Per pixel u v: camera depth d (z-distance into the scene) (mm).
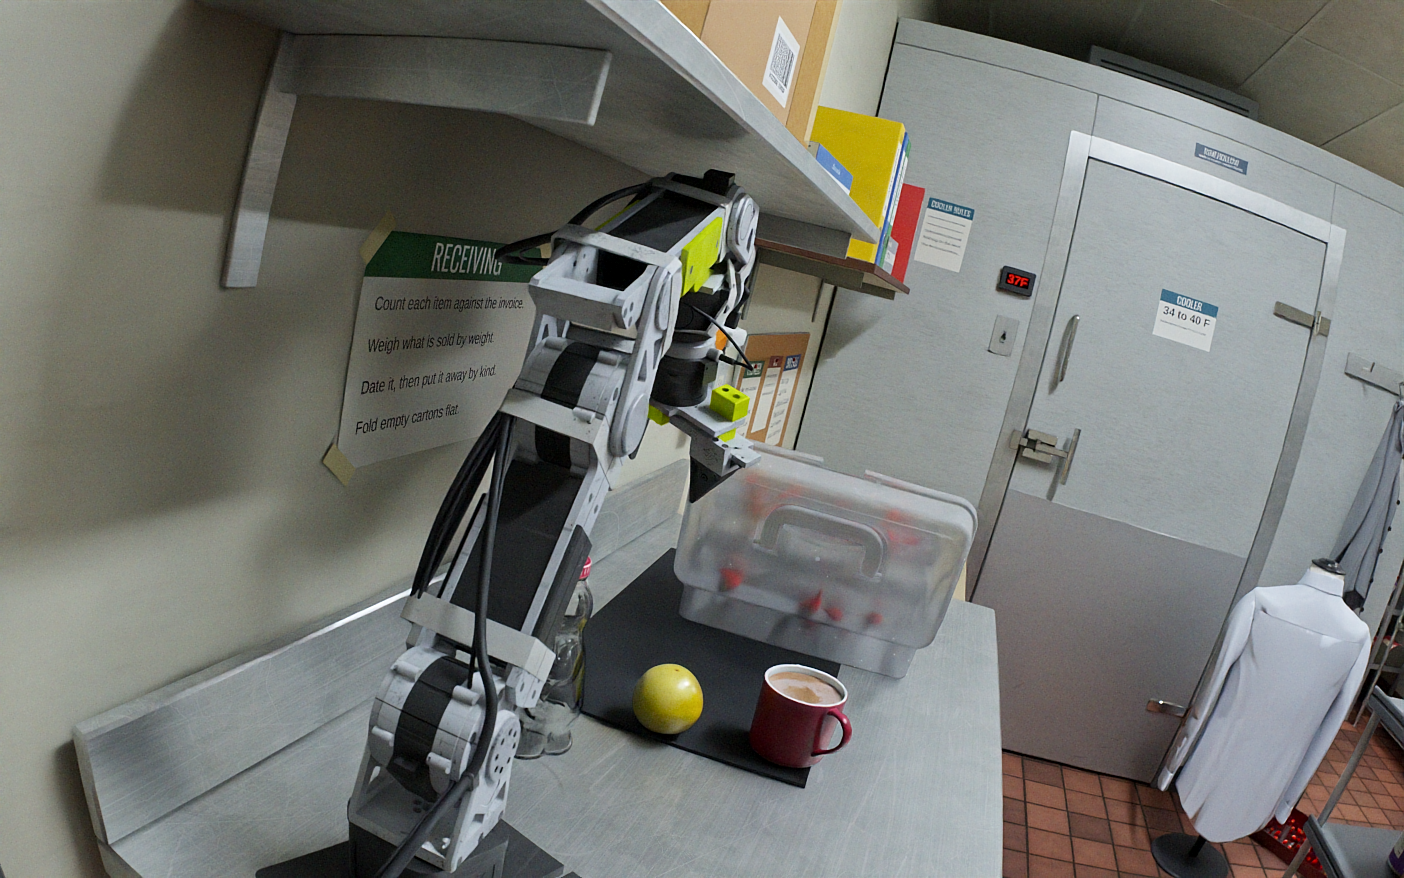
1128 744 2553
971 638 1244
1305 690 1820
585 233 560
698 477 814
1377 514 2078
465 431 840
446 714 440
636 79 462
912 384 2675
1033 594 2617
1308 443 2295
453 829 460
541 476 542
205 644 531
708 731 817
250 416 538
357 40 441
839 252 1265
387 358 681
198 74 399
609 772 710
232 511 540
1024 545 2613
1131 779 2587
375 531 729
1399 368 2155
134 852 401
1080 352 2508
